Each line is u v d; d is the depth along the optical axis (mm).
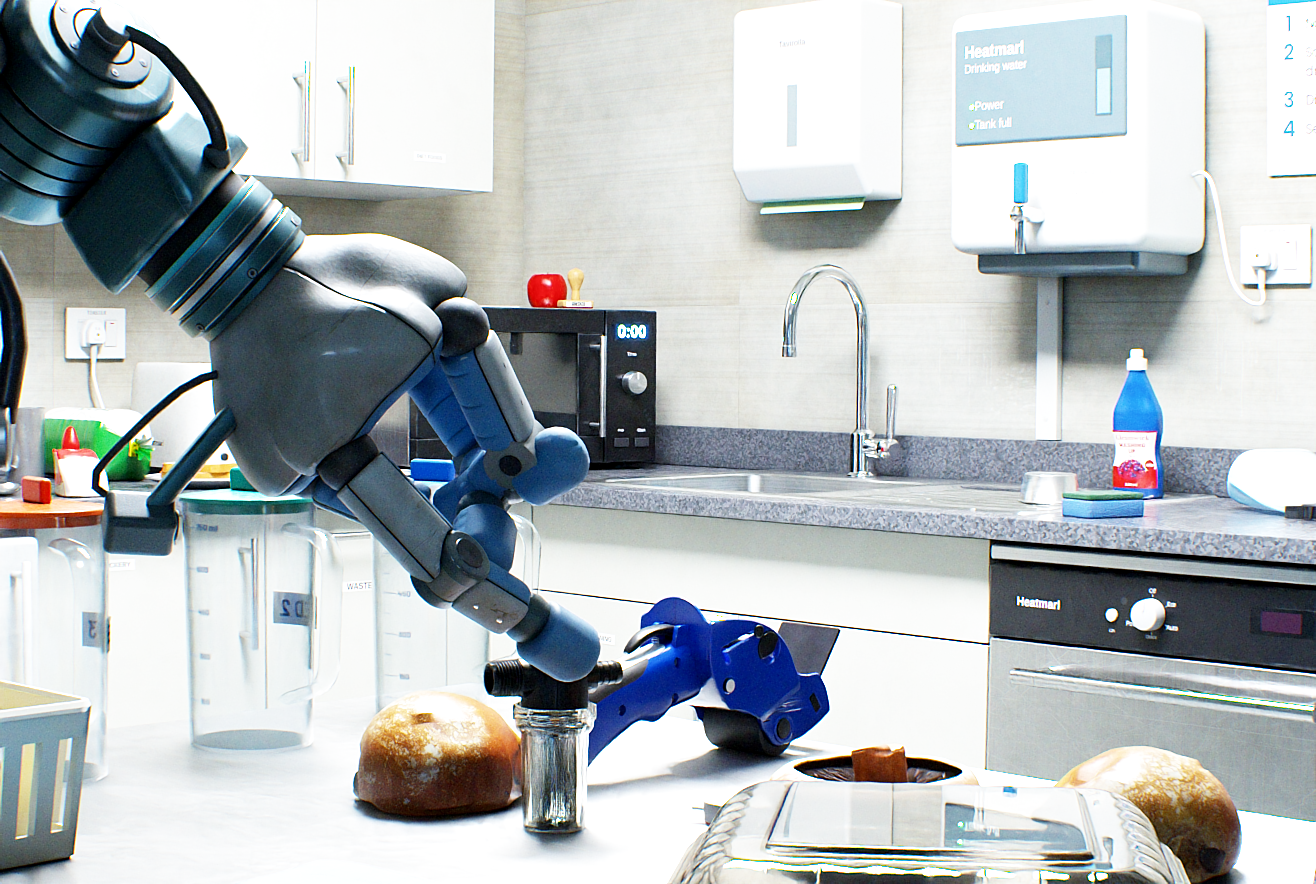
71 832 1069
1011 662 2828
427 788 1185
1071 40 3168
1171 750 2656
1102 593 2719
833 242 3793
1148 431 3170
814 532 3079
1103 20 3127
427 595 769
